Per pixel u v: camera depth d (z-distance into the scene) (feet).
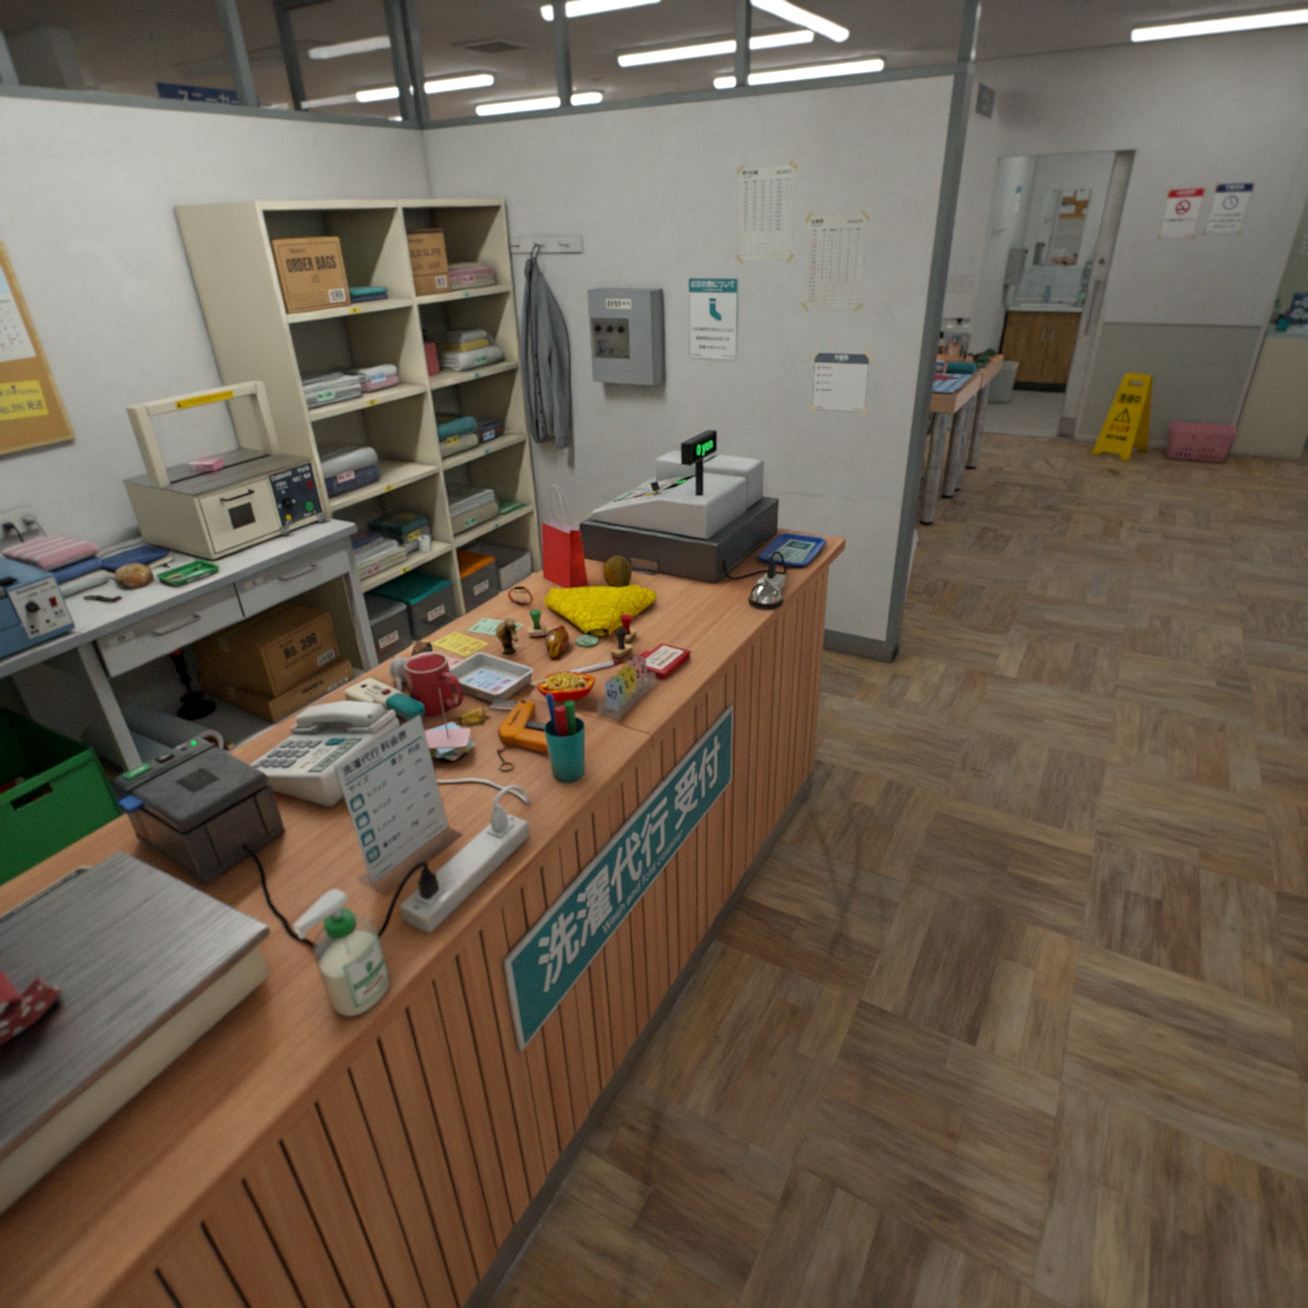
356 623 9.987
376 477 10.598
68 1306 2.353
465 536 12.081
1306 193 17.289
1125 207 18.883
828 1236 5.105
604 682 5.387
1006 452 20.758
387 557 11.002
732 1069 6.117
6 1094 2.586
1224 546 14.795
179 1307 2.882
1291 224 17.613
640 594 6.286
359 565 10.667
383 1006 3.220
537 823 4.158
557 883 4.465
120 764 8.602
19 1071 2.656
